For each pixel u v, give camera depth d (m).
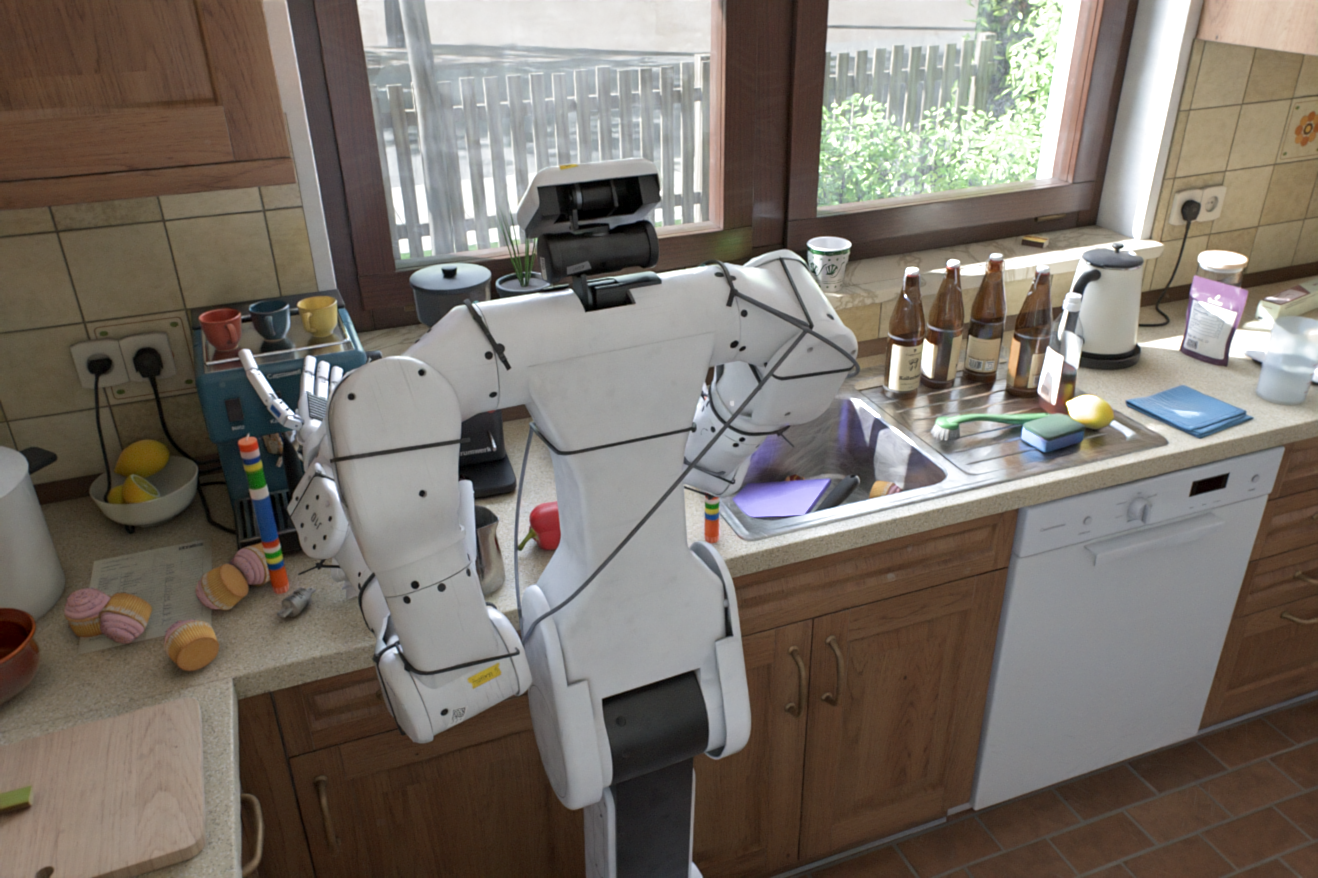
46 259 1.617
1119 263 2.104
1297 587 2.241
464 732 1.584
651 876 1.273
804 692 1.754
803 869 2.150
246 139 1.346
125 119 1.288
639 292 0.999
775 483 2.045
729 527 1.662
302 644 1.420
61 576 1.534
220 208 1.674
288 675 1.394
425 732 0.969
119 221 1.630
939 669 1.931
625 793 1.174
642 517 1.050
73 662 1.396
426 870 1.681
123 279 1.669
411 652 0.954
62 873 1.076
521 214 0.998
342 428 0.872
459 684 0.977
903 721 1.959
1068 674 2.059
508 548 1.619
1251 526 2.063
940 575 1.818
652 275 1.017
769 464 2.080
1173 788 2.338
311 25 1.740
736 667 1.142
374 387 0.880
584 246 0.968
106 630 1.400
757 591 1.682
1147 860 2.168
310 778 1.516
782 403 1.121
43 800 1.162
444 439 0.902
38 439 1.729
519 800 1.688
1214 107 2.332
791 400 1.123
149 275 1.680
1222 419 1.950
